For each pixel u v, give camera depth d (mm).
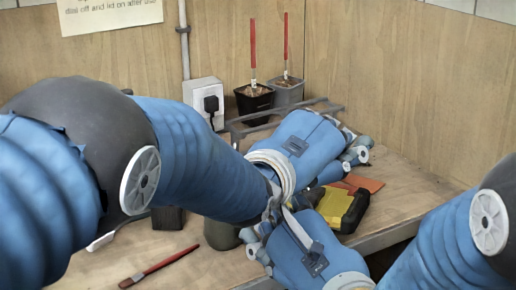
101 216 361
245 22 1683
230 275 1057
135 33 1527
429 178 1364
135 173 373
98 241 1118
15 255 291
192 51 1630
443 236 506
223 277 1052
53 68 1451
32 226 300
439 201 1273
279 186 827
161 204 487
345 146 997
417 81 1437
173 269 1074
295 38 1793
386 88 1540
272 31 1741
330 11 1669
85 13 1437
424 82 1418
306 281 887
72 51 1460
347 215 1165
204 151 499
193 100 1518
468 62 1290
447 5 1305
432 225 535
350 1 1584
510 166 414
